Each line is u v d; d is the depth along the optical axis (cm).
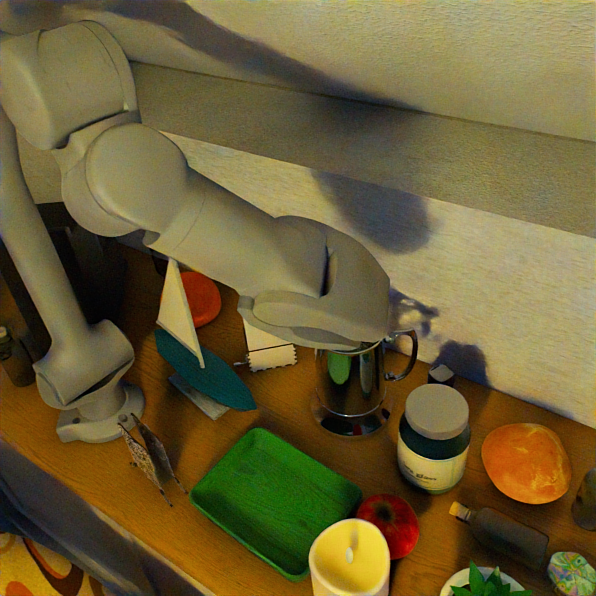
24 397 85.8
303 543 65.1
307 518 67.3
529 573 61.1
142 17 59.2
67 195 39.8
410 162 75.2
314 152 79.5
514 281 68.4
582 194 66.3
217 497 70.3
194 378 79.5
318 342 50.2
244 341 91.1
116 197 36.3
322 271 46.5
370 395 71.9
